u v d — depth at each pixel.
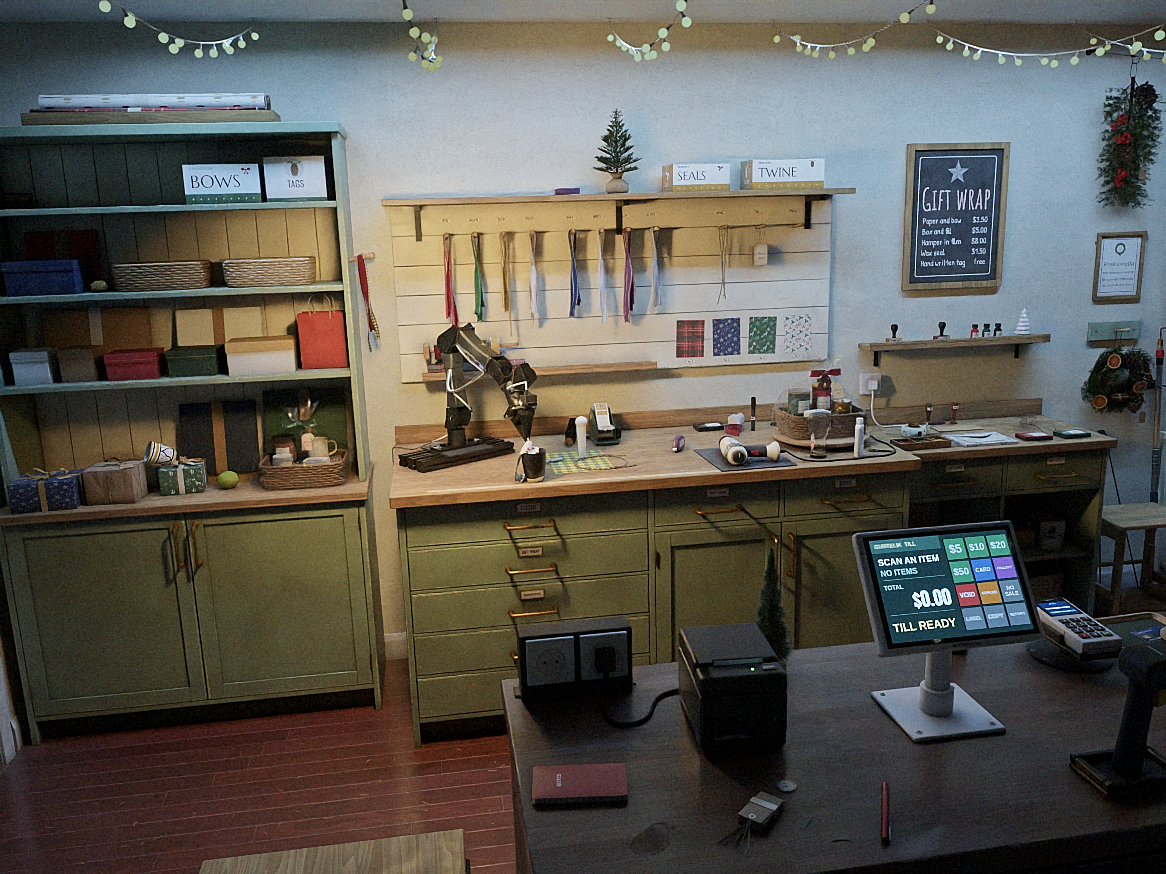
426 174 3.558
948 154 3.856
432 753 3.228
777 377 3.952
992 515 3.772
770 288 3.845
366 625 3.445
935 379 4.069
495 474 3.260
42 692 3.306
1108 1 3.409
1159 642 1.405
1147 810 1.341
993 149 3.883
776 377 3.951
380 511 3.799
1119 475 4.316
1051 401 4.181
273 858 1.728
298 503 3.288
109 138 3.158
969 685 1.704
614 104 3.615
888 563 1.543
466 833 2.804
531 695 1.687
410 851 1.737
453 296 3.609
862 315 3.955
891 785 1.417
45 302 3.425
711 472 3.208
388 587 3.871
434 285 3.628
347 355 3.461
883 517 3.367
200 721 3.472
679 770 1.471
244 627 3.381
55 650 3.290
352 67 3.440
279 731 3.394
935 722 1.571
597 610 3.265
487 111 3.547
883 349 3.878
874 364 4.000
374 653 3.473
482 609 3.197
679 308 3.801
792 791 1.409
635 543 3.236
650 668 1.802
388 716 3.476
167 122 3.141
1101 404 4.116
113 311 3.441
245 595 3.358
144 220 3.421
